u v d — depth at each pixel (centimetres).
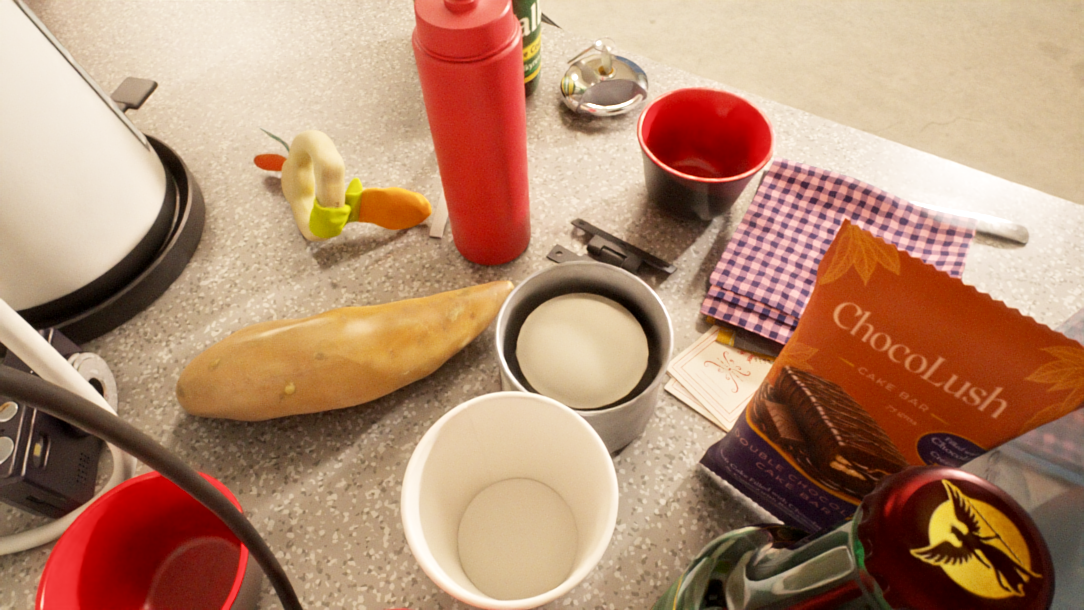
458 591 23.6
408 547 32.9
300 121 50.8
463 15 29.1
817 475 26.3
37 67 33.1
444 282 42.0
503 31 29.6
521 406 28.3
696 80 52.3
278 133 50.1
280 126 50.6
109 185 37.6
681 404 36.8
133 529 30.4
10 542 32.7
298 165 43.2
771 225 42.2
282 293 41.8
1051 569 10.7
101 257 38.4
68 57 36.1
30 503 31.9
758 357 38.1
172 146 49.6
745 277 39.8
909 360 19.2
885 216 41.9
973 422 18.9
